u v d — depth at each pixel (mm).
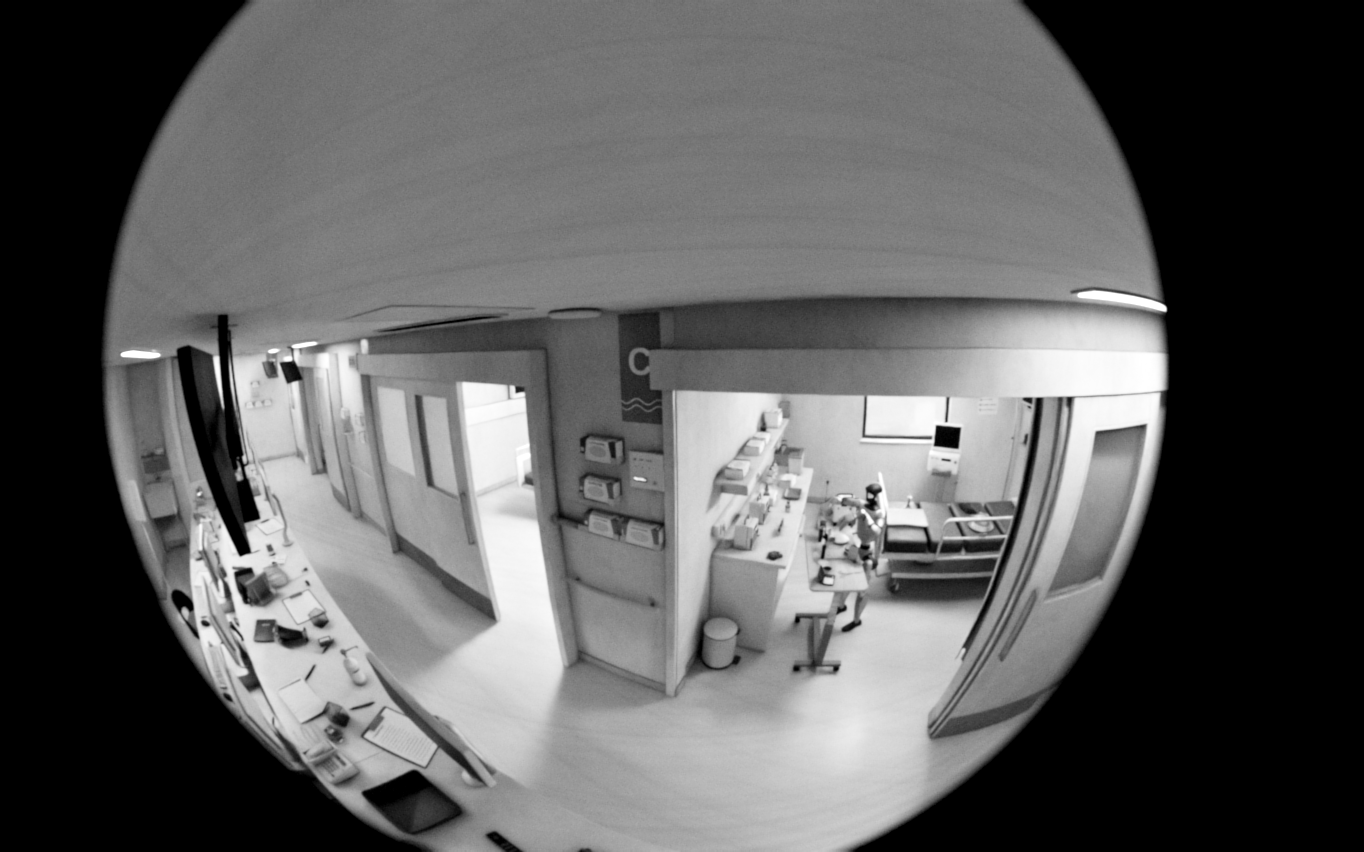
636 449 1985
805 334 1519
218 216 166
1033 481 1058
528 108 166
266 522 2085
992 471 3536
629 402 1977
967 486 3738
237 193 152
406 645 2268
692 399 2121
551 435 2269
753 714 1736
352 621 2364
